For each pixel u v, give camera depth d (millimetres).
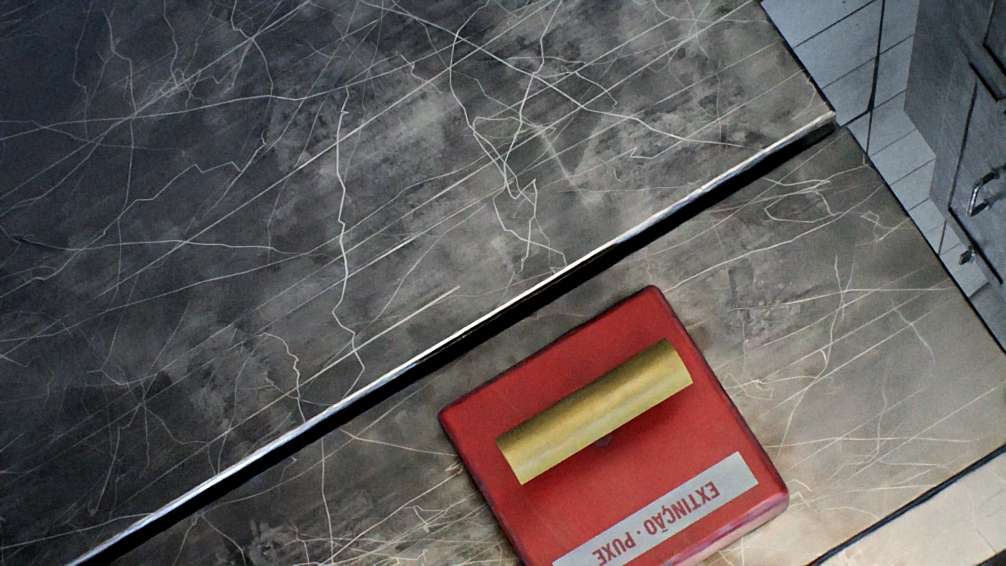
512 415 934
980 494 913
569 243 975
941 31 3289
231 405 970
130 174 1010
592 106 994
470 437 933
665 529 911
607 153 986
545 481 924
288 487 965
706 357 961
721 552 934
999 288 3566
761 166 985
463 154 994
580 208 979
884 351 953
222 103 1016
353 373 968
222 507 966
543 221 979
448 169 993
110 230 1003
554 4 1012
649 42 1000
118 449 970
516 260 975
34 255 1003
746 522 911
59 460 971
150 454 967
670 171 980
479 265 977
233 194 1001
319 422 965
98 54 1032
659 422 926
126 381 979
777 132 979
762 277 969
